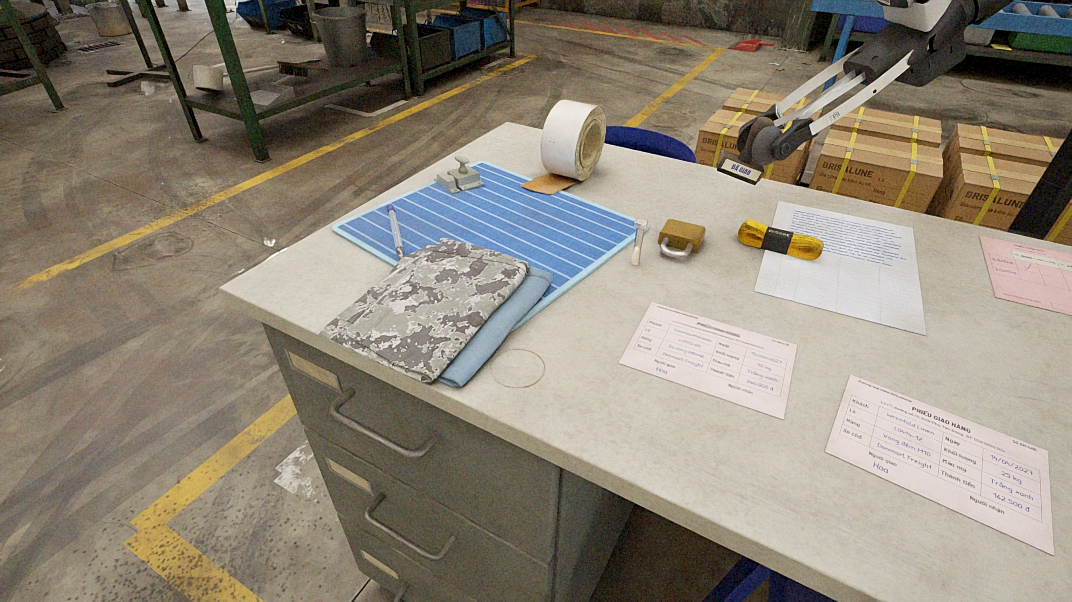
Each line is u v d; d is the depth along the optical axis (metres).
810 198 0.781
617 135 1.369
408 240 0.673
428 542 0.758
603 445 0.440
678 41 4.637
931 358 0.524
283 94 2.653
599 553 0.921
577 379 0.497
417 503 0.701
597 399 0.478
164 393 1.468
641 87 3.625
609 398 0.479
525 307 0.553
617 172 0.842
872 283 0.618
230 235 2.105
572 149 0.752
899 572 0.362
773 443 0.443
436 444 0.585
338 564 1.112
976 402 0.480
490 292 0.553
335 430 0.707
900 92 3.602
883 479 0.418
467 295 0.558
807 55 4.323
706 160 1.704
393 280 0.597
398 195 0.775
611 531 0.967
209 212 2.243
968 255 0.668
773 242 0.661
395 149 2.772
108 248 2.023
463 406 0.476
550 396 0.480
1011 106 3.405
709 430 0.453
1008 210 1.383
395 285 0.585
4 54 3.670
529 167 0.853
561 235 0.686
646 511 1.212
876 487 0.412
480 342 0.515
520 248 0.661
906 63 0.526
